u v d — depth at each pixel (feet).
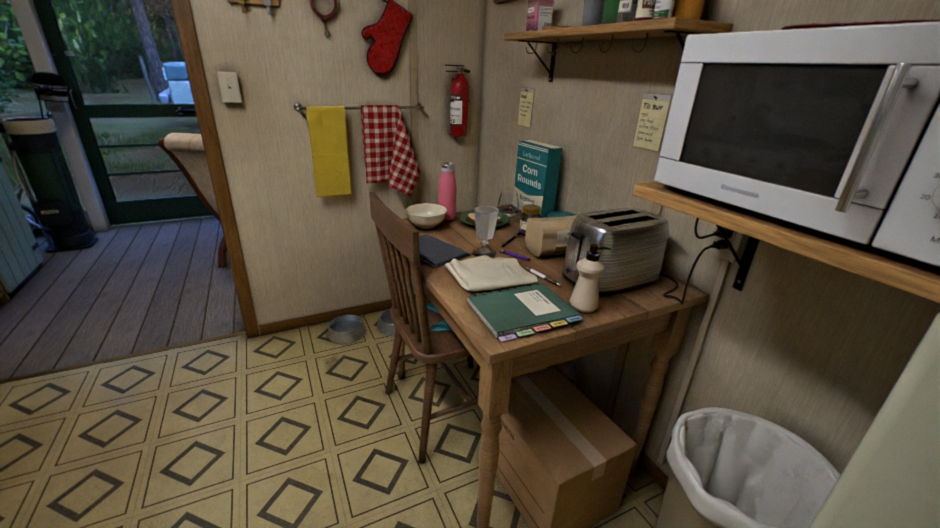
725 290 3.714
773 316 3.379
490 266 4.082
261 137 5.974
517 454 4.252
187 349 6.721
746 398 3.691
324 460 4.933
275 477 4.713
